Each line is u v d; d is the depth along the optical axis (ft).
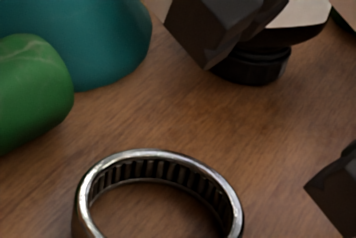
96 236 0.617
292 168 0.827
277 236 0.726
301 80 1.004
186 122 0.864
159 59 0.977
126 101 0.877
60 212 0.695
